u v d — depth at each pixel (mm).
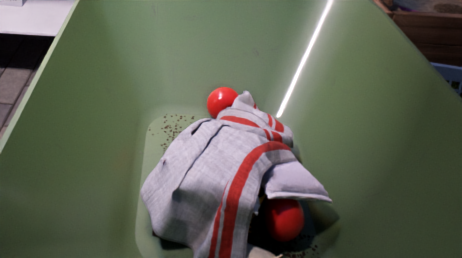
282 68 1005
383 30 850
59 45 763
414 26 1716
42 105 647
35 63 1805
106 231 685
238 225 664
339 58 931
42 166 594
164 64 1033
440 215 576
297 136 935
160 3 1044
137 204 787
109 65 935
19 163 553
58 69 729
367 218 679
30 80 1698
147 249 711
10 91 1636
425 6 2030
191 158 710
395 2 2059
